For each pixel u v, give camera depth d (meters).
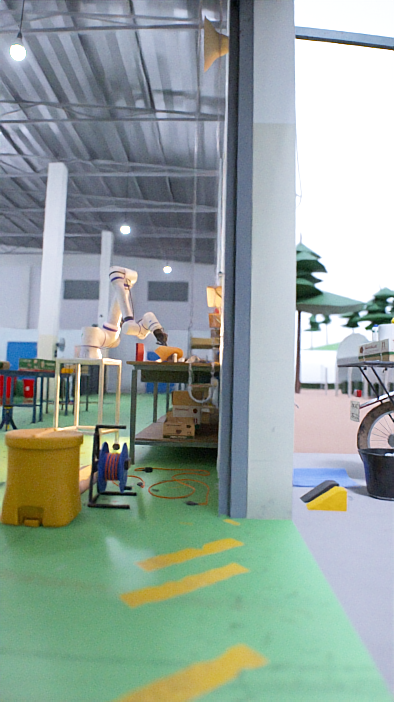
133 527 1.969
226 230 2.238
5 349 20.345
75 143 13.449
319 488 2.505
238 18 2.366
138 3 7.840
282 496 2.143
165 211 17.107
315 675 0.965
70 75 10.144
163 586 1.400
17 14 8.321
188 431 3.534
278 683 0.937
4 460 3.407
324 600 1.325
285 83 2.275
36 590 1.336
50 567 1.510
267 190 2.241
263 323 2.198
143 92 10.583
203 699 0.883
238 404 2.181
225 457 2.218
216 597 1.337
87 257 26.317
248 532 1.943
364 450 2.728
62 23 8.483
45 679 0.924
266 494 2.145
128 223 20.407
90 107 11.099
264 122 2.264
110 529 1.931
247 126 2.270
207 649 1.063
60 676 0.937
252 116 2.273
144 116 11.608
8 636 1.079
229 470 2.213
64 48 9.254
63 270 26.312
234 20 2.366
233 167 2.311
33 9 8.152
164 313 25.962
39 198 18.385
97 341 3.966
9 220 21.406
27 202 18.927
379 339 2.979
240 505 2.150
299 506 2.373
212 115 10.963
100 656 1.019
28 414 7.571
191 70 9.563
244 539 1.853
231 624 1.182
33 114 11.945
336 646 1.080
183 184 15.587
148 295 26.176
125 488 2.377
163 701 0.872
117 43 8.933
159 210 17.088
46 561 1.559
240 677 0.957
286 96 2.270
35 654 1.012
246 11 2.313
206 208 17.067
